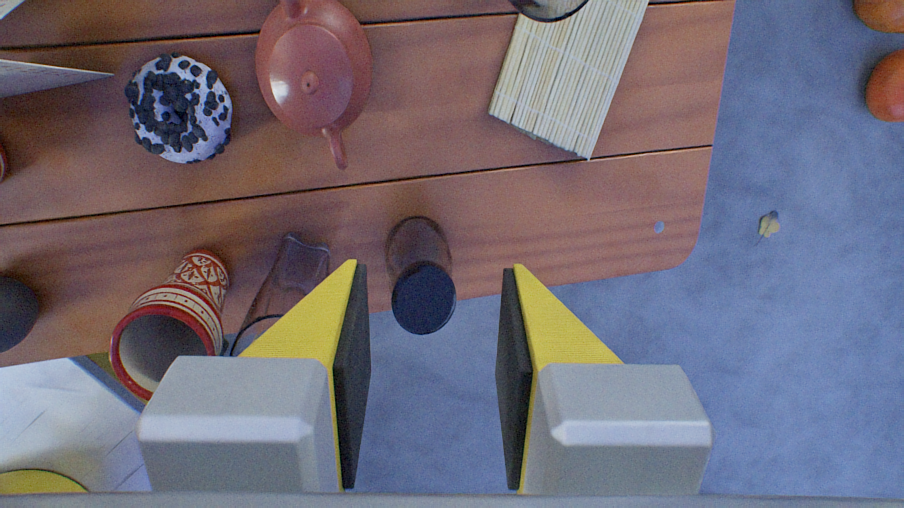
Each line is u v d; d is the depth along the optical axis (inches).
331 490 2.83
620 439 2.38
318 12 15.61
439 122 19.39
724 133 56.16
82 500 2.01
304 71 15.17
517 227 21.56
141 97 16.26
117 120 17.46
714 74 20.54
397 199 20.22
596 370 2.67
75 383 23.18
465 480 68.68
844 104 57.36
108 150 17.76
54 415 23.58
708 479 77.14
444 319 18.26
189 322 15.60
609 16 18.66
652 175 21.74
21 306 18.19
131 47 16.74
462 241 21.37
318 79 15.32
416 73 18.59
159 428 2.29
